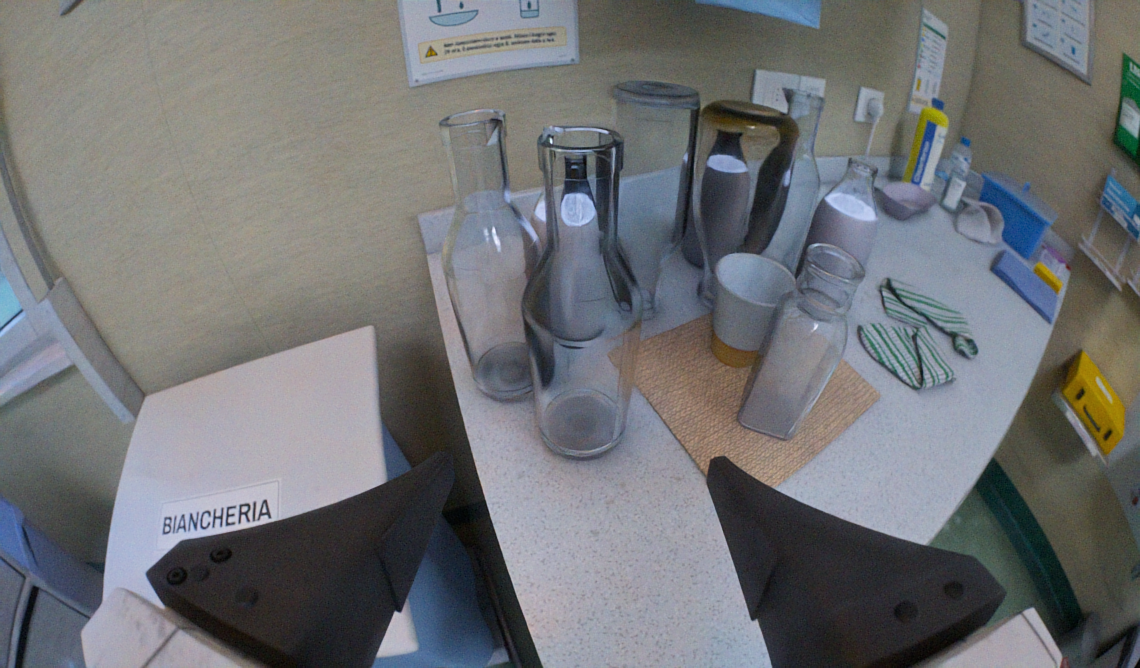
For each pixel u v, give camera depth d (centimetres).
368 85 40.8
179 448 36.2
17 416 32.3
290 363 47.2
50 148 20.6
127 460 33.5
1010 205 56.5
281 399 42.7
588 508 29.5
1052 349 67.1
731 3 33.6
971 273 50.9
